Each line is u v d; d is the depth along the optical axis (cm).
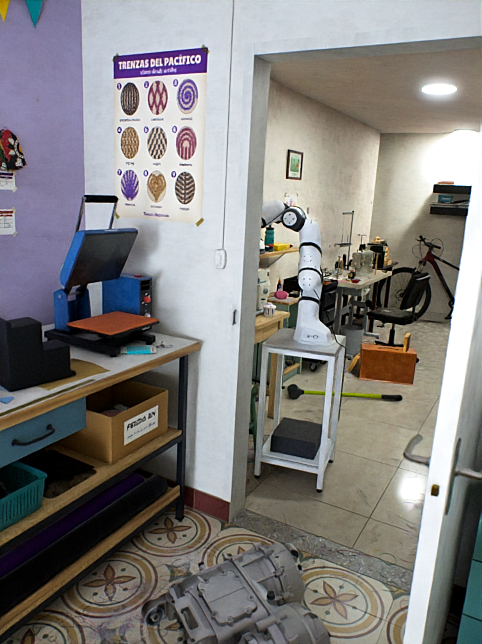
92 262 212.6
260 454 290.3
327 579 219.8
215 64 213.3
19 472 183.9
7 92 215.5
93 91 245.9
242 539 242.2
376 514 266.8
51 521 178.6
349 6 184.4
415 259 705.0
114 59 236.6
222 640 161.3
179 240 237.8
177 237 238.1
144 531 244.2
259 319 335.4
